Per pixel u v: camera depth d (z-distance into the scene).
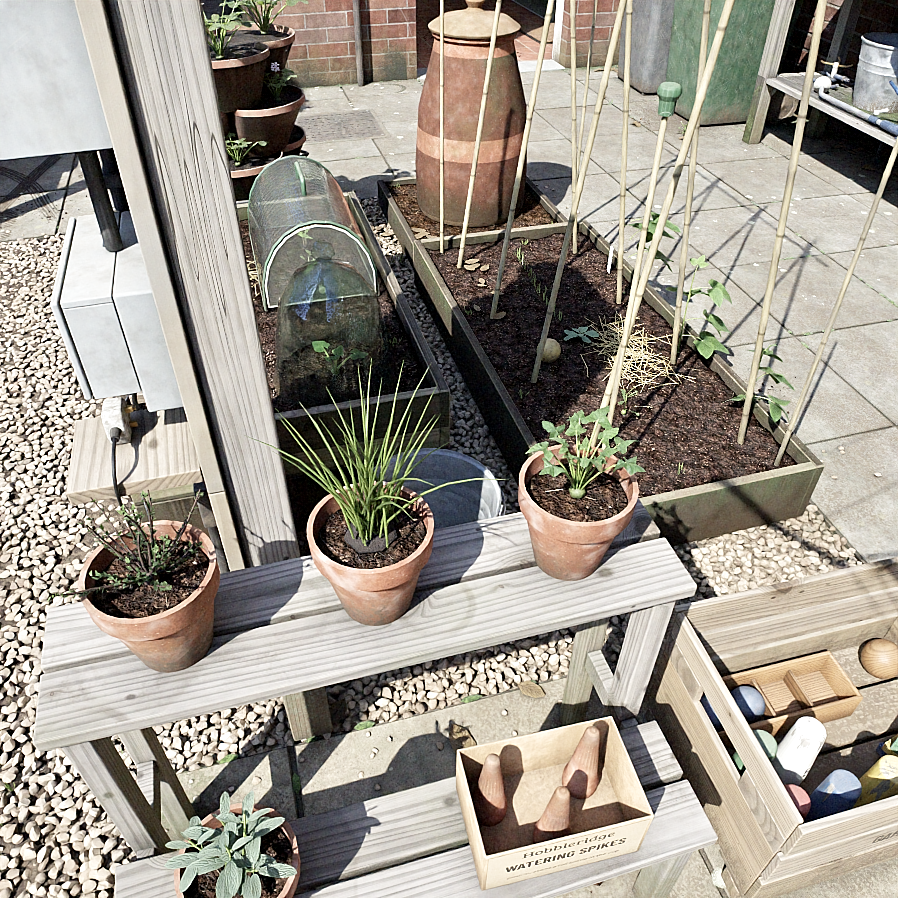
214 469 0.873
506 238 1.972
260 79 2.179
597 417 0.797
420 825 0.939
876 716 1.305
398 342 1.749
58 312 0.744
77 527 1.691
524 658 1.442
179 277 0.725
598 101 1.470
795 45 3.868
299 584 0.871
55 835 1.199
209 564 0.736
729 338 2.298
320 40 4.070
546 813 0.867
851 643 1.399
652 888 1.053
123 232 0.855
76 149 0.686
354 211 2.240
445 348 2.265
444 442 1.643
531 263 2.366
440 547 0.915
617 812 0.949
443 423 1.608
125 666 0.786
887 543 1.672
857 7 3.280
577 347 2.012
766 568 1.640
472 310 2.153
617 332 2.062
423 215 2.746
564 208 3.000
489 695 1.395
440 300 2.217
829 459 1.884
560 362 1.965
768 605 1.226
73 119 0.669
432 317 2.356
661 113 1.055
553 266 2.357
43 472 1.824
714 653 1.287
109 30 0.573
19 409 2.017
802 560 1.629
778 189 3.171
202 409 0.816
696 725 1.158
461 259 2.337
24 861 1.166
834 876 1.108
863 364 2.201
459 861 0.907
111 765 0.812
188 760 1.292
